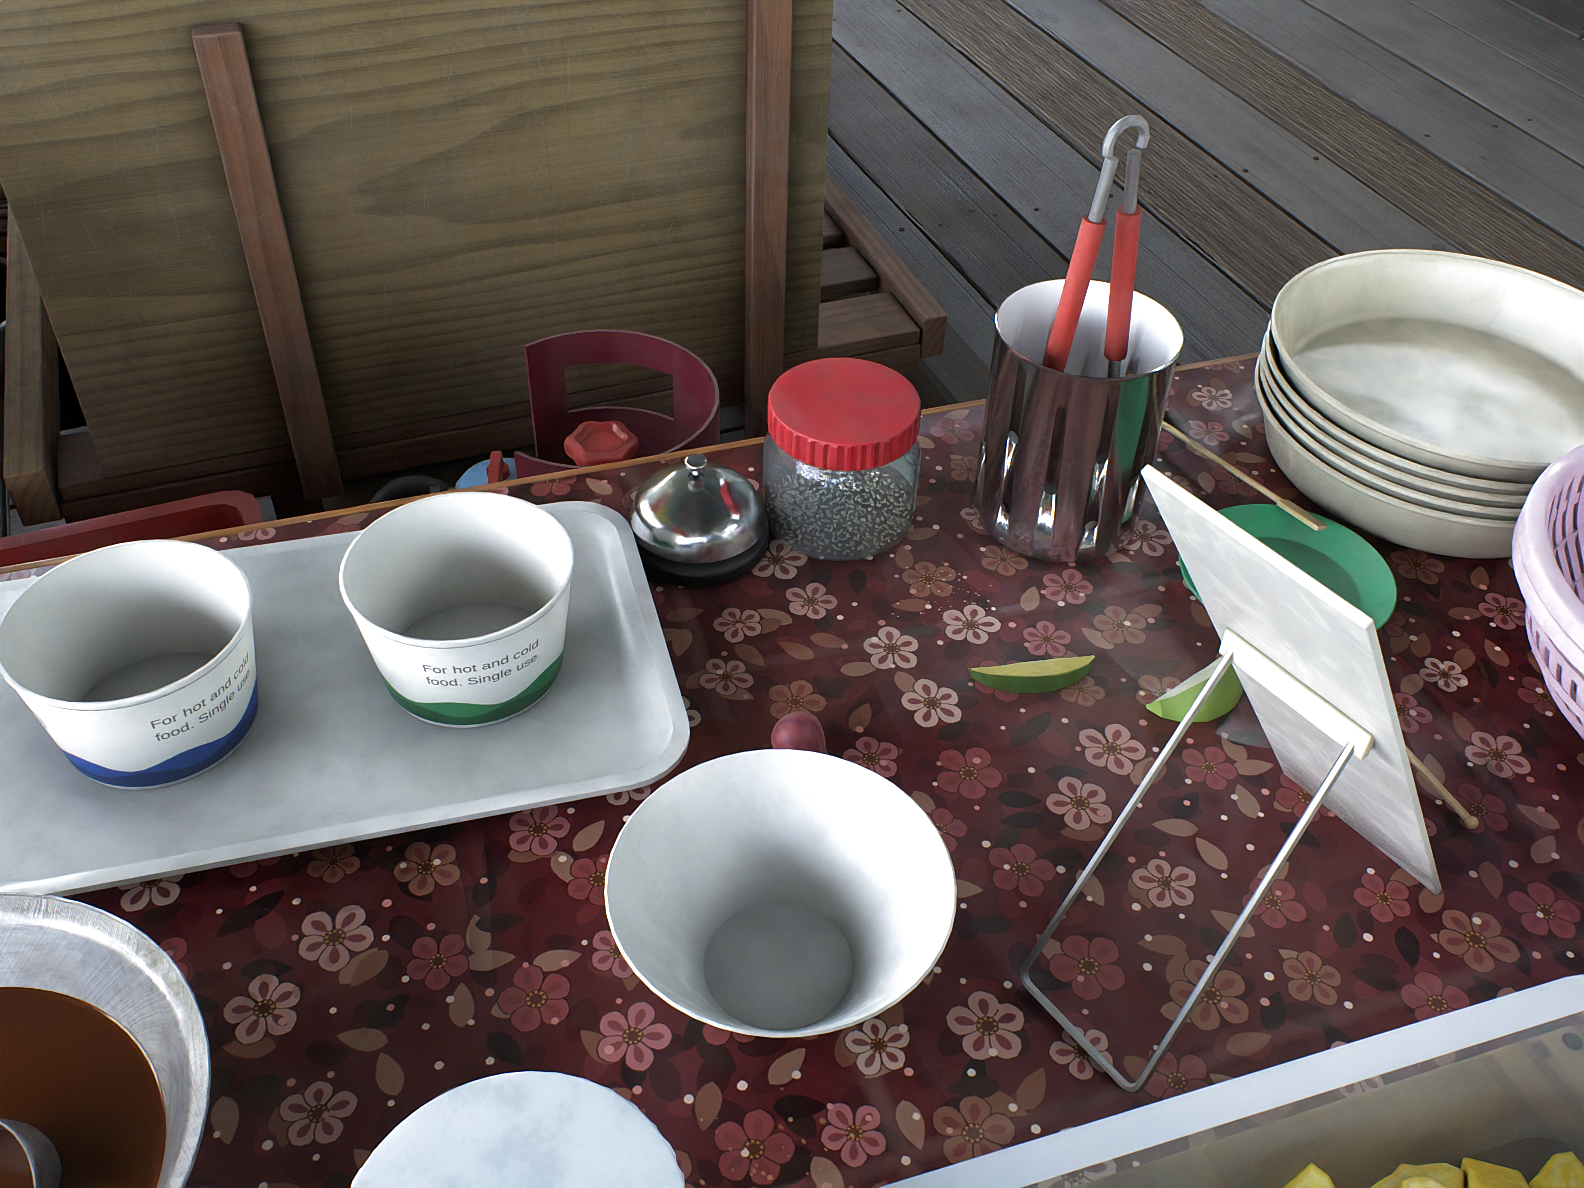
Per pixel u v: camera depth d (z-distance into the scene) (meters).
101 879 0.677
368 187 1.183
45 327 1.415
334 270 1.217
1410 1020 0.671
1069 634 0.852
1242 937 0.702
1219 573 0.539
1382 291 1.025
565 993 0.666
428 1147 0.466
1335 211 2.215
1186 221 2.172
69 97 1.061
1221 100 2.496
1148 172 2.288
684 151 1.263
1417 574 0.901
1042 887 0.719
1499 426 0.938
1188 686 0.801
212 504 1.181
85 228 1.123
